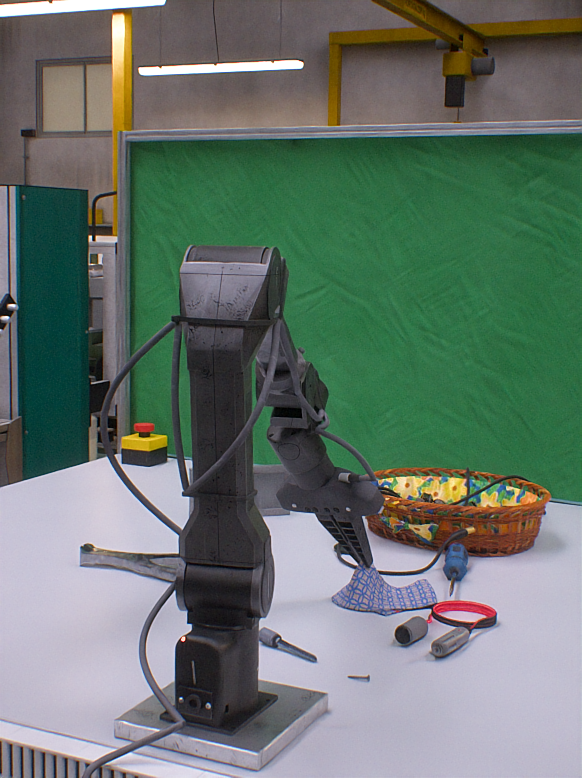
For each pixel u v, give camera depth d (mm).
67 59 11823
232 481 1036
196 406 1025
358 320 2188
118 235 2364
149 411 2415
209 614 1071
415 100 10339
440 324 2127
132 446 2305
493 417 2093
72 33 11752
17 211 3104
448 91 9242
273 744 1028
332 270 2203
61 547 1703
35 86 12010
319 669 1245
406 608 1444
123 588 1513
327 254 2204
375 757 1038
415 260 2127
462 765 1025
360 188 2158
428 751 1052
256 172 2252
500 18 9946
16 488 2083
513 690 1198
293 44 10765
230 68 9908
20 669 1228
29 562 1623
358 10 10467
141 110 11517
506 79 9982
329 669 1246
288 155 2210
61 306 3305
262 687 1149
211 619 1071
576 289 2009
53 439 3316
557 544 1775
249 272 1020
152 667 1241
